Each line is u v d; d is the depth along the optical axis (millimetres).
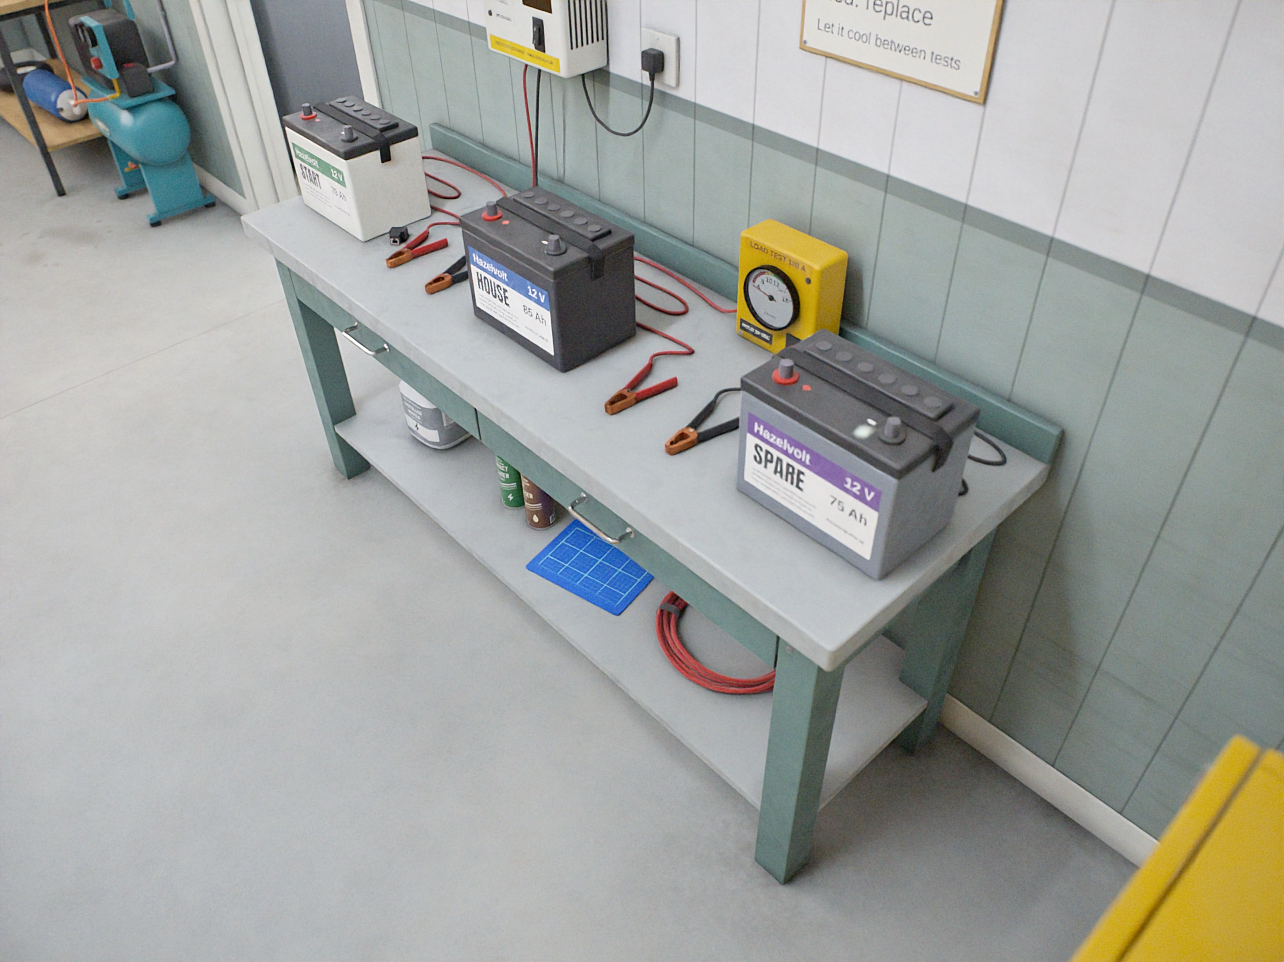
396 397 2519
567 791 1865
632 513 1416
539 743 1947
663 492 1425
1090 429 1395
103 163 4141
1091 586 1524
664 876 1734
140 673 2091
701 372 1646
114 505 2498
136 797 1865
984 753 1901
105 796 1867
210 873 1748
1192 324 1212
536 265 1547
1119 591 1488
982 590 1709
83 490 2544
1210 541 1332
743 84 1580
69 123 3972
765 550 1333
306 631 2173
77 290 3330
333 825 1818
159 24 3475
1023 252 1345
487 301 1726
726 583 1312
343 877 1741
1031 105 1237
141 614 2218
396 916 1686
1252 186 1085
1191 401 1260
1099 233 1249
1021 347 1419
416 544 2372
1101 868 1722
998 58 1240
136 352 3029
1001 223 1349
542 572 2045
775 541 1345
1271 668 1348
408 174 2009
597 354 1686
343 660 2111
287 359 2979
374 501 2490
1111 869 1720
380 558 2339
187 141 3550
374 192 1975
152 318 3178
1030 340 1402
